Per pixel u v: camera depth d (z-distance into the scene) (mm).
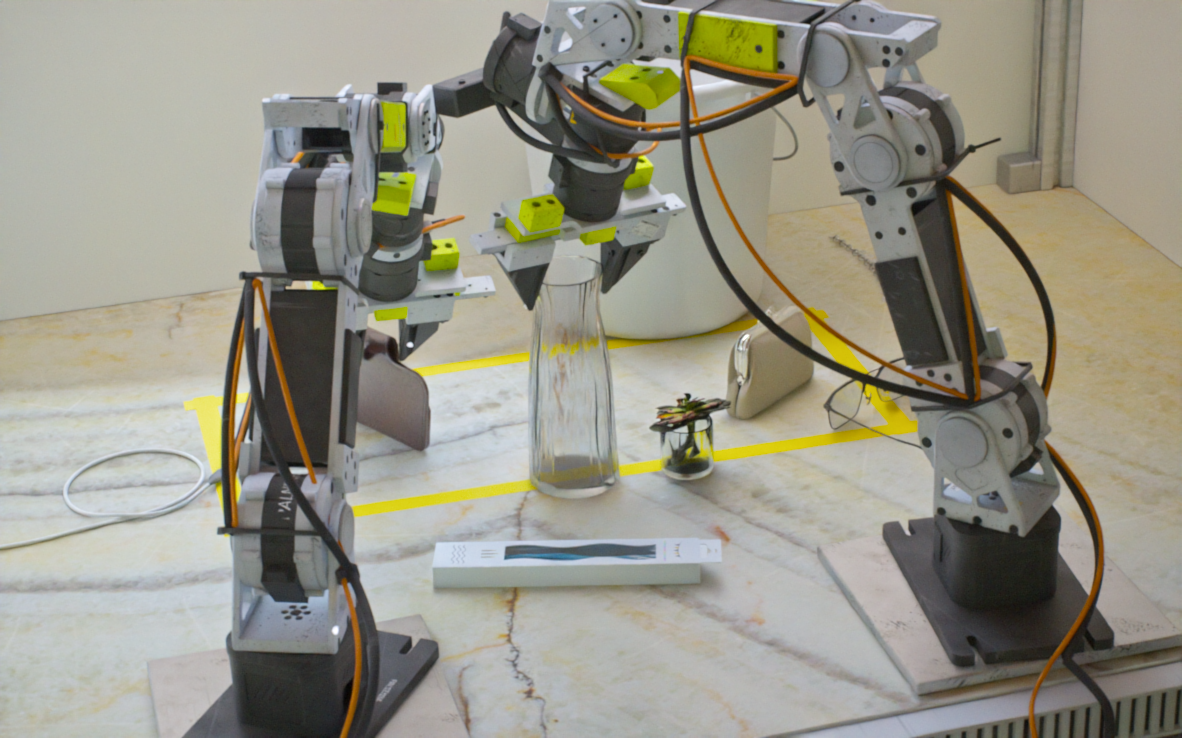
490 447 2095
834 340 2276
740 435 2097
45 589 1894
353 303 1687
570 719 1692
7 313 2402
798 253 2484
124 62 2326
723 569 1880
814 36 1661
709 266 2254
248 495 1612
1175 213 2401
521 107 1895
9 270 2383
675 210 1950
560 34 1807
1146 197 2459
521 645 1787
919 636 1755
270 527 1605
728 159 2207
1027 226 2528
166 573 1910
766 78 1690
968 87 2589
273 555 1607
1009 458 1723
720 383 2198
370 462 2078
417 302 2036
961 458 1734
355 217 1658
